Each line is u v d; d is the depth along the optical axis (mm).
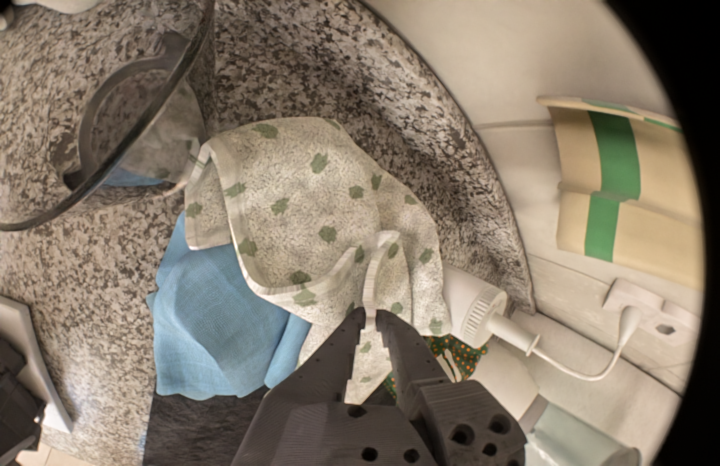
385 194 135
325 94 114
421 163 154
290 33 83
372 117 129
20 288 73
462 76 75
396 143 141
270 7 66
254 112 105
